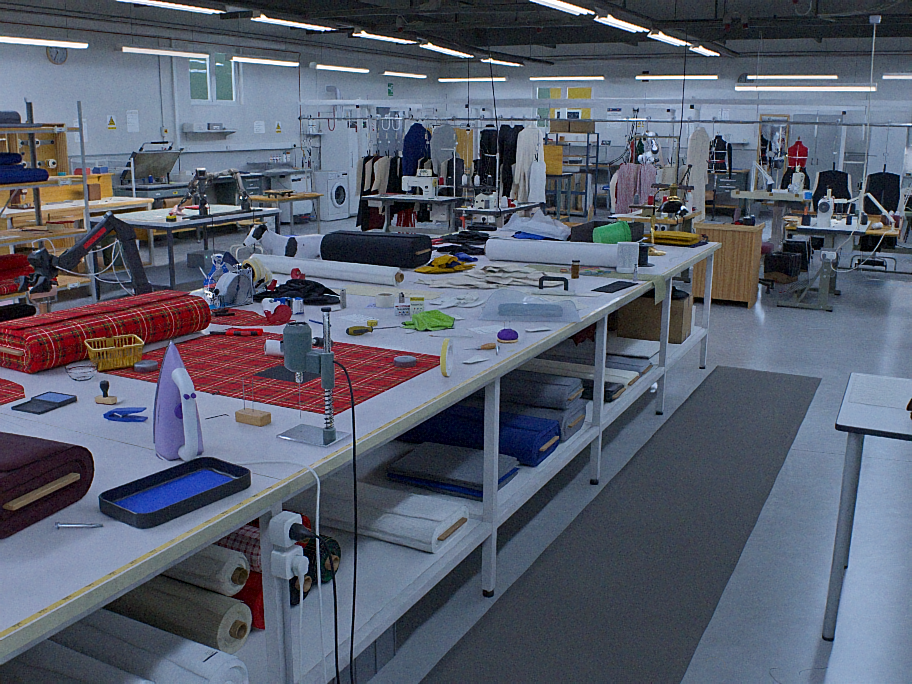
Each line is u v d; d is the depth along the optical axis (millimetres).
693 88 17549
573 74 18595
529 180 11042
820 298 8453
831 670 2830
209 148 13707
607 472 4479
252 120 14600
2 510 1703
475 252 5509
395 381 2806
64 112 11357
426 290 4342
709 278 6234
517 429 3765
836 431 5094
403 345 3267
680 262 5303
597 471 4299
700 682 2775
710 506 4067
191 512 1852
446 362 2819
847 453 2849
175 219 8184
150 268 9163
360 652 2471
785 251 10761
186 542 1736
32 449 1833
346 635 2489
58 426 2364
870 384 3239
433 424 3887
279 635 2117
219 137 13961
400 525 2991
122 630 2186
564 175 14534
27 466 1753
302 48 15418
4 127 6028
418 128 11726
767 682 2772
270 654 2137
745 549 3663
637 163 15961
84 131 11671
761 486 4295
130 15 12107
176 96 12998
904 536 3772
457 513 3085
